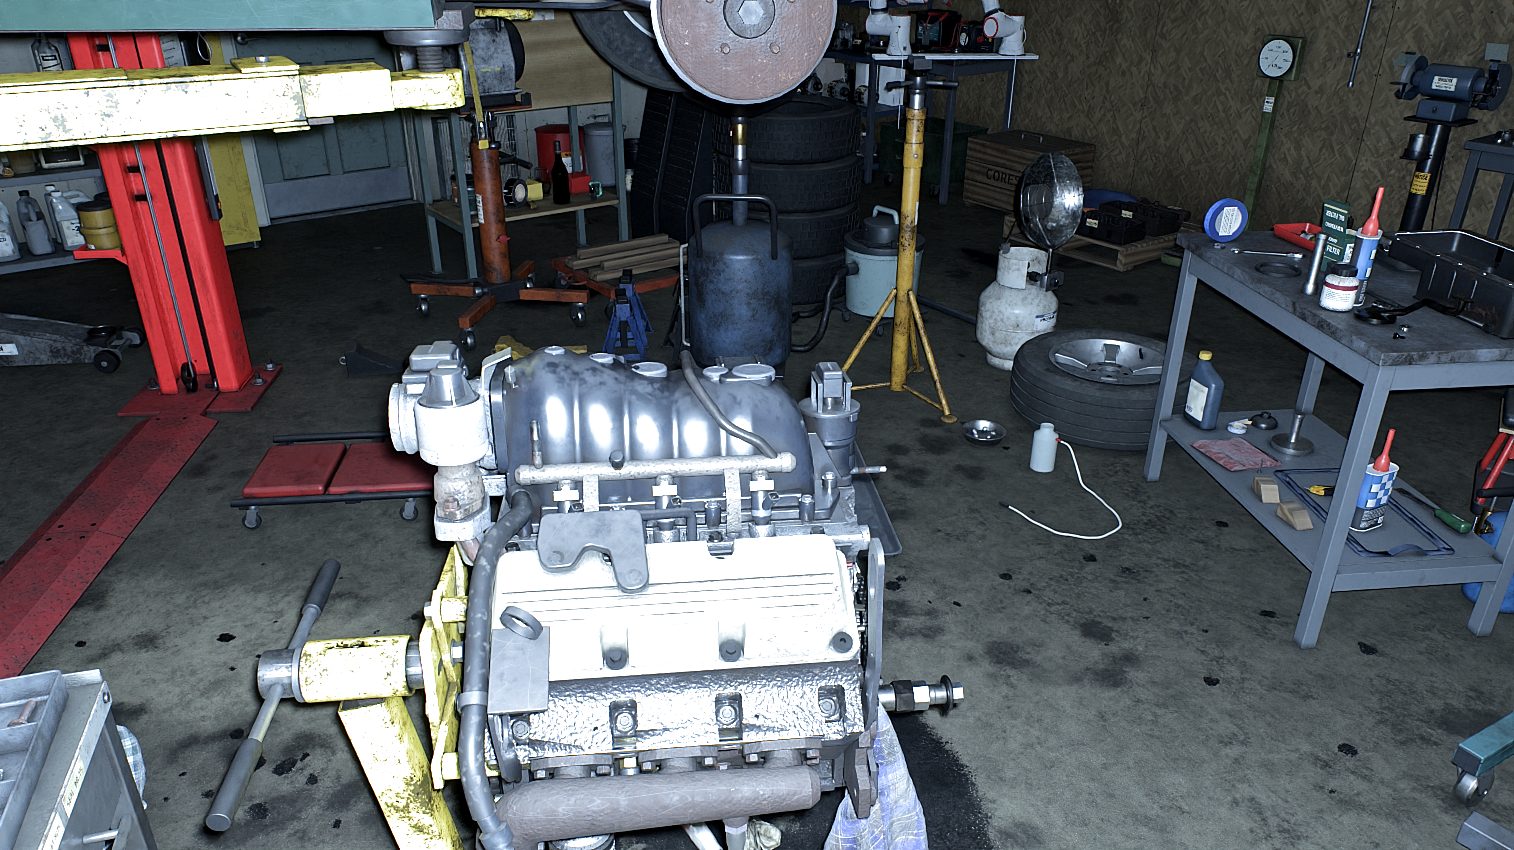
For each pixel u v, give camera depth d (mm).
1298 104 5314
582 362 1219
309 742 2350
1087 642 2681
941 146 6587
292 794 2212
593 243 5851
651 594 1063
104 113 1331
